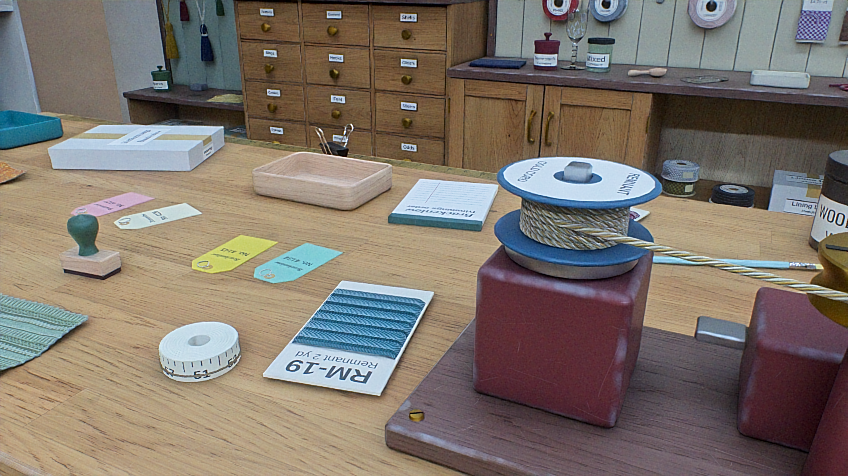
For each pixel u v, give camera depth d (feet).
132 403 1.403
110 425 1.336
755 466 1.151
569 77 6.661
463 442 1.205
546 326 1.210
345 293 1.806
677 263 2.079
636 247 1.202
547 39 7.021
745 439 1.217
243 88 8.811
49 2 10.198
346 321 1.664
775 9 6.737
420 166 3.107
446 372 1.415
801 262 2.046
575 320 1.180
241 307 1.804
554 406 1.264
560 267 1.176
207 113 10.766
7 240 2.239
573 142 6.927
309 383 1.447
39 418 1.355
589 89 6.643
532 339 1.233
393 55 7.678
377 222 2.418
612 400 1.206
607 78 6.559
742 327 1.342
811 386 1.132
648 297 1.873
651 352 1.494
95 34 11.011
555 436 1.222
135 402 1.407
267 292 1.889
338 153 3.140
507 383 1.294
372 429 1.328
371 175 2.612
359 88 8.043
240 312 1.778
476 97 7.226
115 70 11.447
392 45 7.639
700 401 1.324
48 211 2.508
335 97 8.217
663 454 1.178
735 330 1.330
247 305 1.815
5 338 1.630
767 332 1.170
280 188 2.619
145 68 11.122
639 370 1.426
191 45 10.330
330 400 1.417
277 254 2.141
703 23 6.882
